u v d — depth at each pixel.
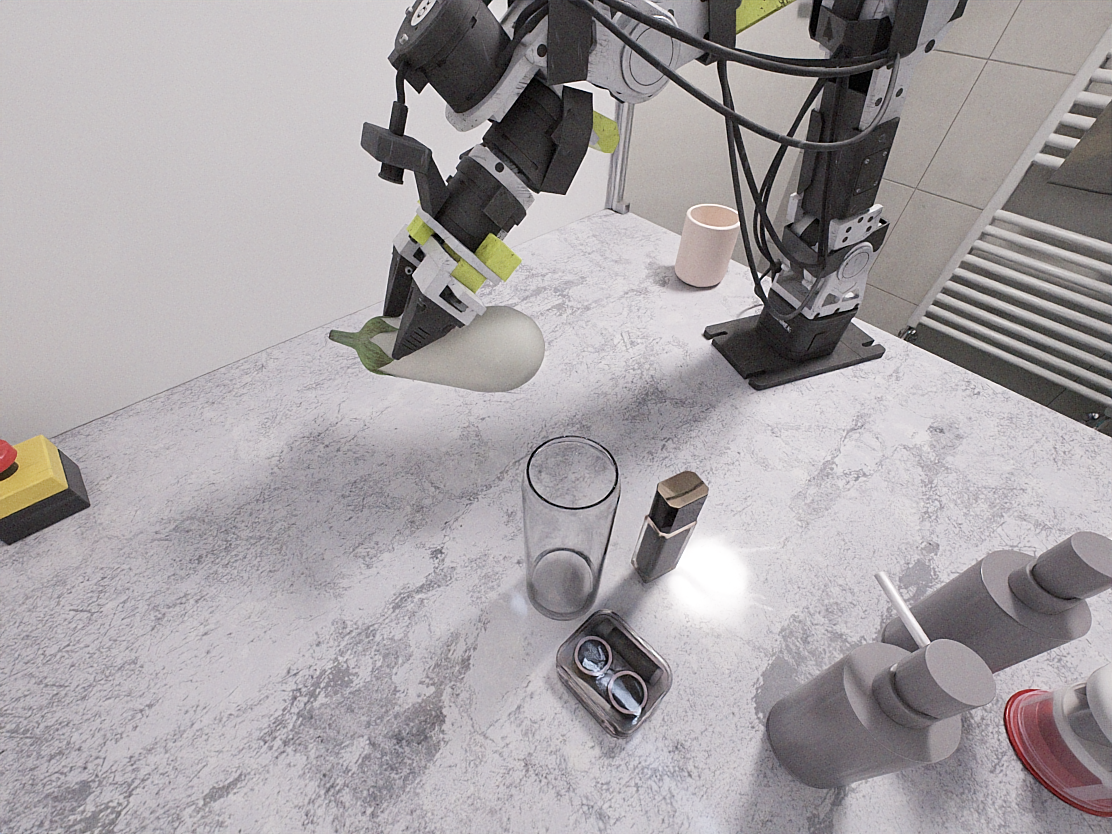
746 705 0.383
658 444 0.559
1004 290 1.280
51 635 0.412
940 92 1.259
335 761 0.356
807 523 0.492
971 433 0.576
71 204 0.458
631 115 0.835
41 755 0.356
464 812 0.337
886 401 0.610
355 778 0.349
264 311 0.632
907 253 1.485
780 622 0.426
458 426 0.574
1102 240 1.172
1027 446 0.564
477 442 0.558
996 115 1.204
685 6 0.316
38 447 0.477
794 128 0.432
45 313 0.490
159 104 0.459
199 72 0.464
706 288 0.774
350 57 0.537
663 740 0.367
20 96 0.402
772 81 1.240
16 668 0.395
